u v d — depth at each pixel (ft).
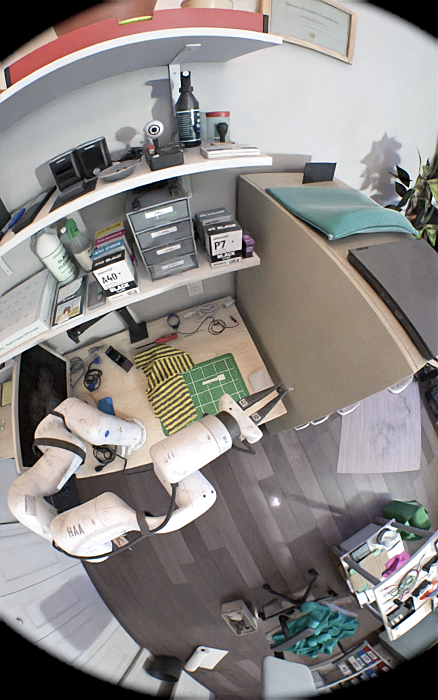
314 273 1.321
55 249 1.371
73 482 3.686
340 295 1.154
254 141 1.475
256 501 3.867
